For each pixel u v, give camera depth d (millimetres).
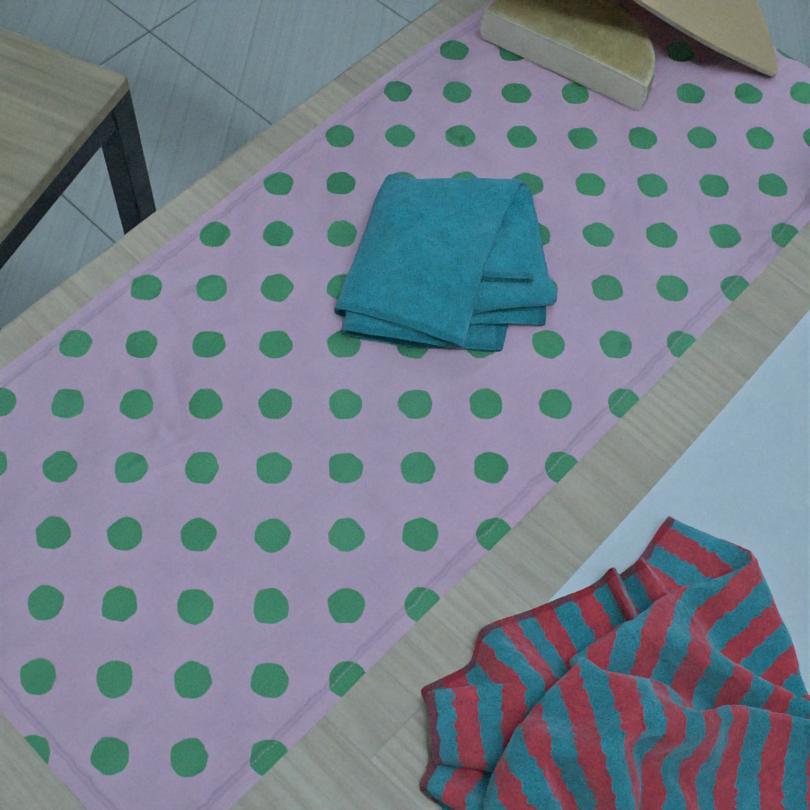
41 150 1030
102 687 677
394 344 802
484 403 778
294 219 862
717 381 786
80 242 1930
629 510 736
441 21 974
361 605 704
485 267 803
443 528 731
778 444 759
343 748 658
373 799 641
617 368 791
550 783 602
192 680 679
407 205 824
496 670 660
